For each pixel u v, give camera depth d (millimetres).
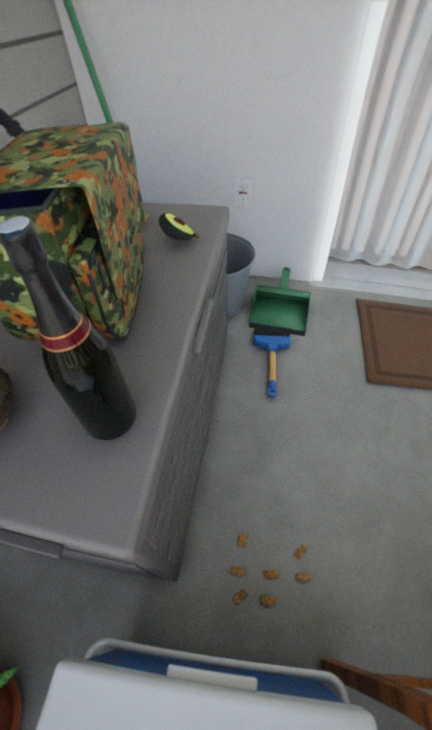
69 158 419
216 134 1111
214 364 1014
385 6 793
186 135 1128
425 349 1277
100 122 1125
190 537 897
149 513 463
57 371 363
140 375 564
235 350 1300
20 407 529
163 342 608
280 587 813
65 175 381
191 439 765
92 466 468
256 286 1435
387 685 479
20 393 546
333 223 1308
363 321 1368
